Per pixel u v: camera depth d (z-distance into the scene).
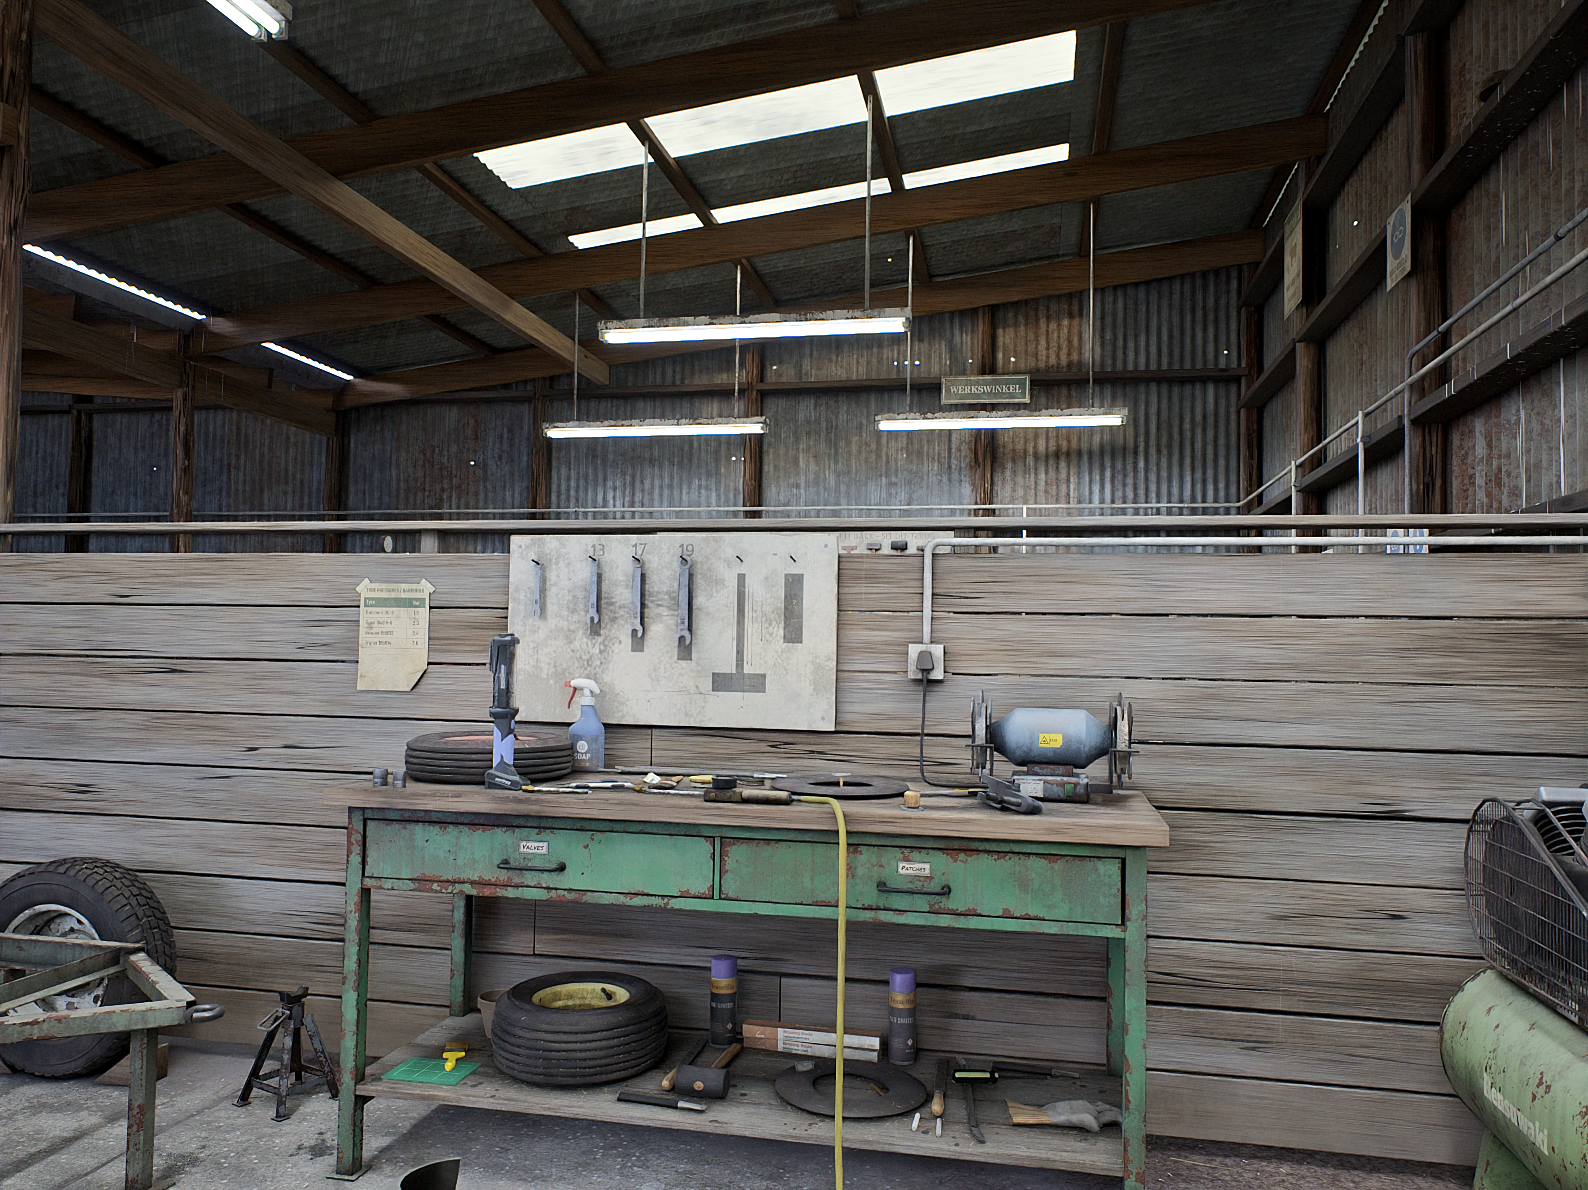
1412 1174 2.624
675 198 6.482
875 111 5.588
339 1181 2.499
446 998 3.095
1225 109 6.091
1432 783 2.622
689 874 2.386
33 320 6.360
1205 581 2.742
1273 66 5.679
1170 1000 2.718
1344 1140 2.628
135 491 9.630
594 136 5.684
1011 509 8.123
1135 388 7.991
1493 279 3.847
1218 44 5.388
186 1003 2.448
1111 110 5.815
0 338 3.547
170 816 3.294
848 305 8.268
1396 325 4.889
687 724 2.969
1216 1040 2.693
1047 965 2.779
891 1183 2.536
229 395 7.915
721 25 4.844
